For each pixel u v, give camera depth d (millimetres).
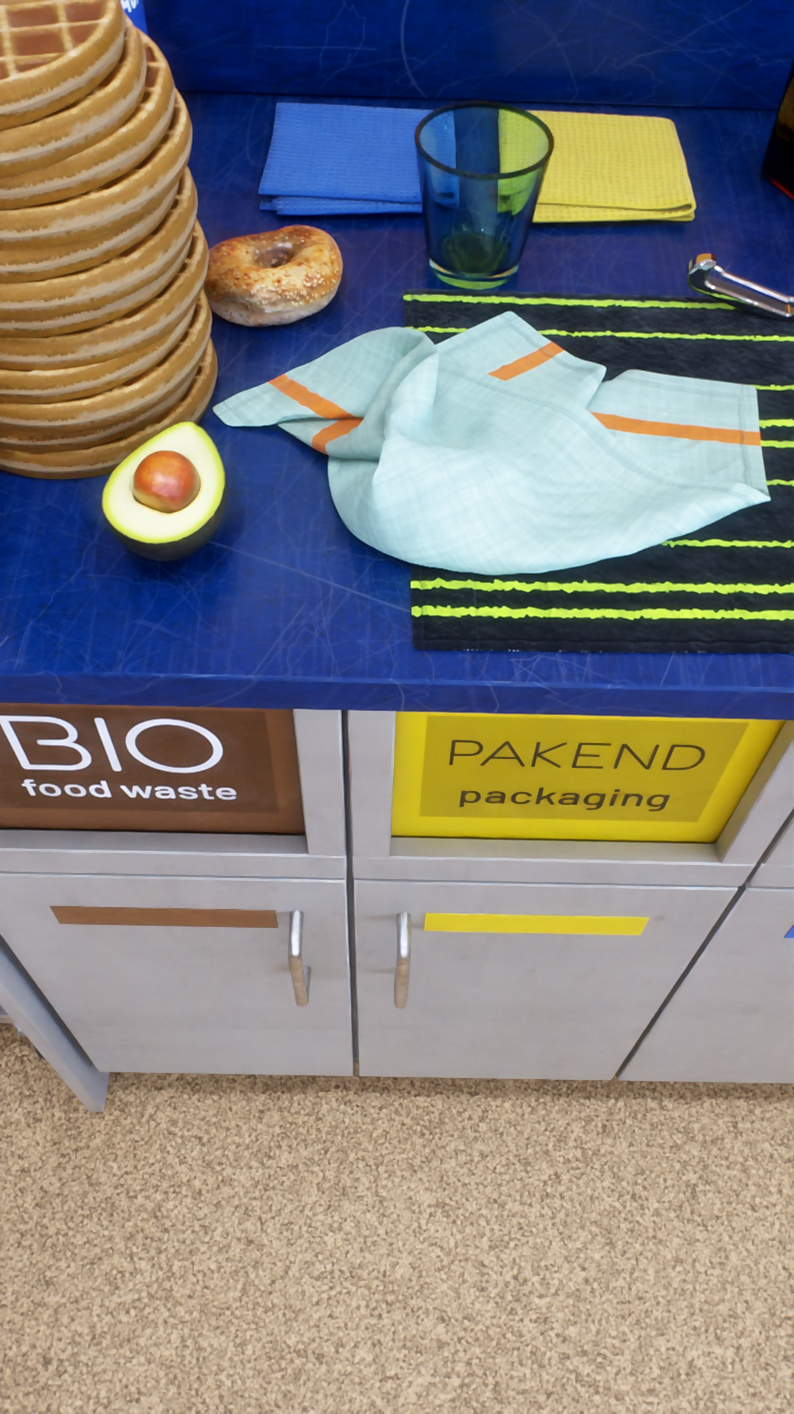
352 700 590
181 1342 1201
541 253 790
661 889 833
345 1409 1171
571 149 849
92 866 809
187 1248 1254
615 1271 1252
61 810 778
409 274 772
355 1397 1177
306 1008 1068
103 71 509
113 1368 1186
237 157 850
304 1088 1357
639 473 660
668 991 1018
